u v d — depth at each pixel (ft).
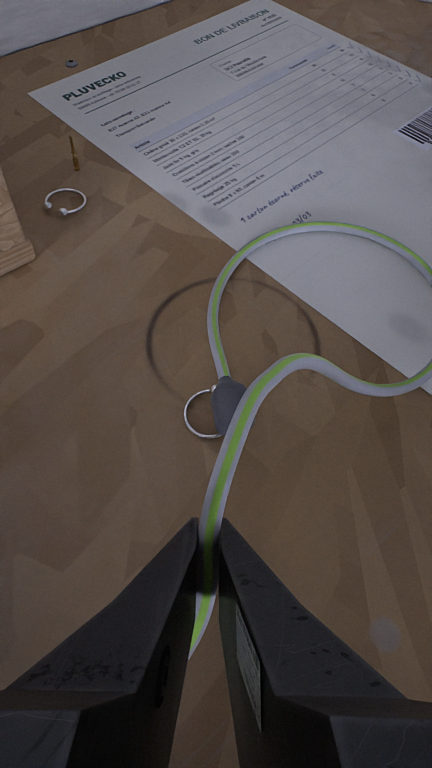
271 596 0.284
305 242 0.833
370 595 0.546
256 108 1.037
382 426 0.656
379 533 0.582
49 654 0.233
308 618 0.264
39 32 1.134
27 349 0.701
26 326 0.722
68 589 0.539
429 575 0.559
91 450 0.624
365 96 1.074
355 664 0.230
